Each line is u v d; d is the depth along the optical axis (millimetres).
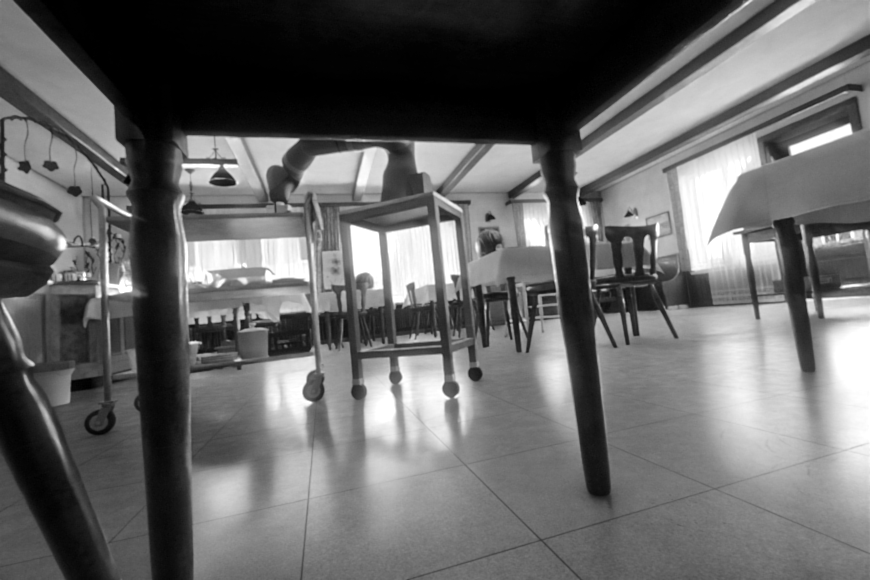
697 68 4177
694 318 4416
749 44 3815
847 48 4258
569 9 538
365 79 648
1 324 355
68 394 2628
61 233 371
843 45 4244
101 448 1364
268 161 5694
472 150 5952
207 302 3580
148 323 519
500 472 833
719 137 6358
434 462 927
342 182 6849
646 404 1228
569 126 716
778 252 1482
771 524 563
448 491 769
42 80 3525
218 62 572
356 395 1750
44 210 352
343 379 2435
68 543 370
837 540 515
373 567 557
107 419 1578
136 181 535
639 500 664
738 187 1533
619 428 1032
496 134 728
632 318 3166
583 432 703
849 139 1212
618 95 609
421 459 954
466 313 1936
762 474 711
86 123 4268
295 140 5138
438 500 737
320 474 924
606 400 1322
